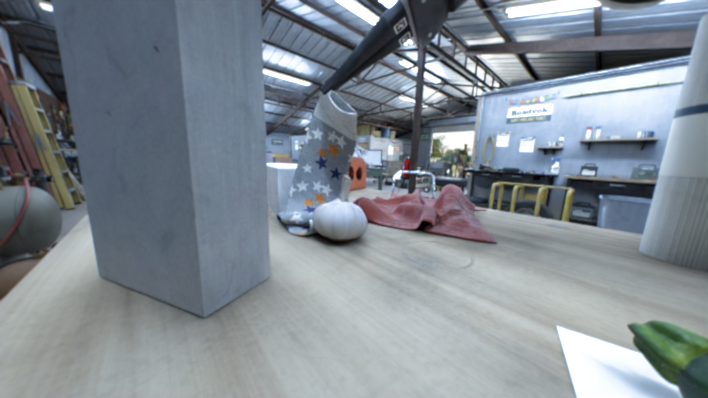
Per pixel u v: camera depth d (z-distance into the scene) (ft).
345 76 0.972
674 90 9.939
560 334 0.410
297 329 0.398
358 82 24.363
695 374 0.250
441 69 24.684
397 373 0.323
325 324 0.413
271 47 22.057
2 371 0.302
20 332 0.366
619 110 11.137
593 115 11.796
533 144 13.722
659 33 10.133
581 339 0.400
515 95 14.177
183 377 0.304
